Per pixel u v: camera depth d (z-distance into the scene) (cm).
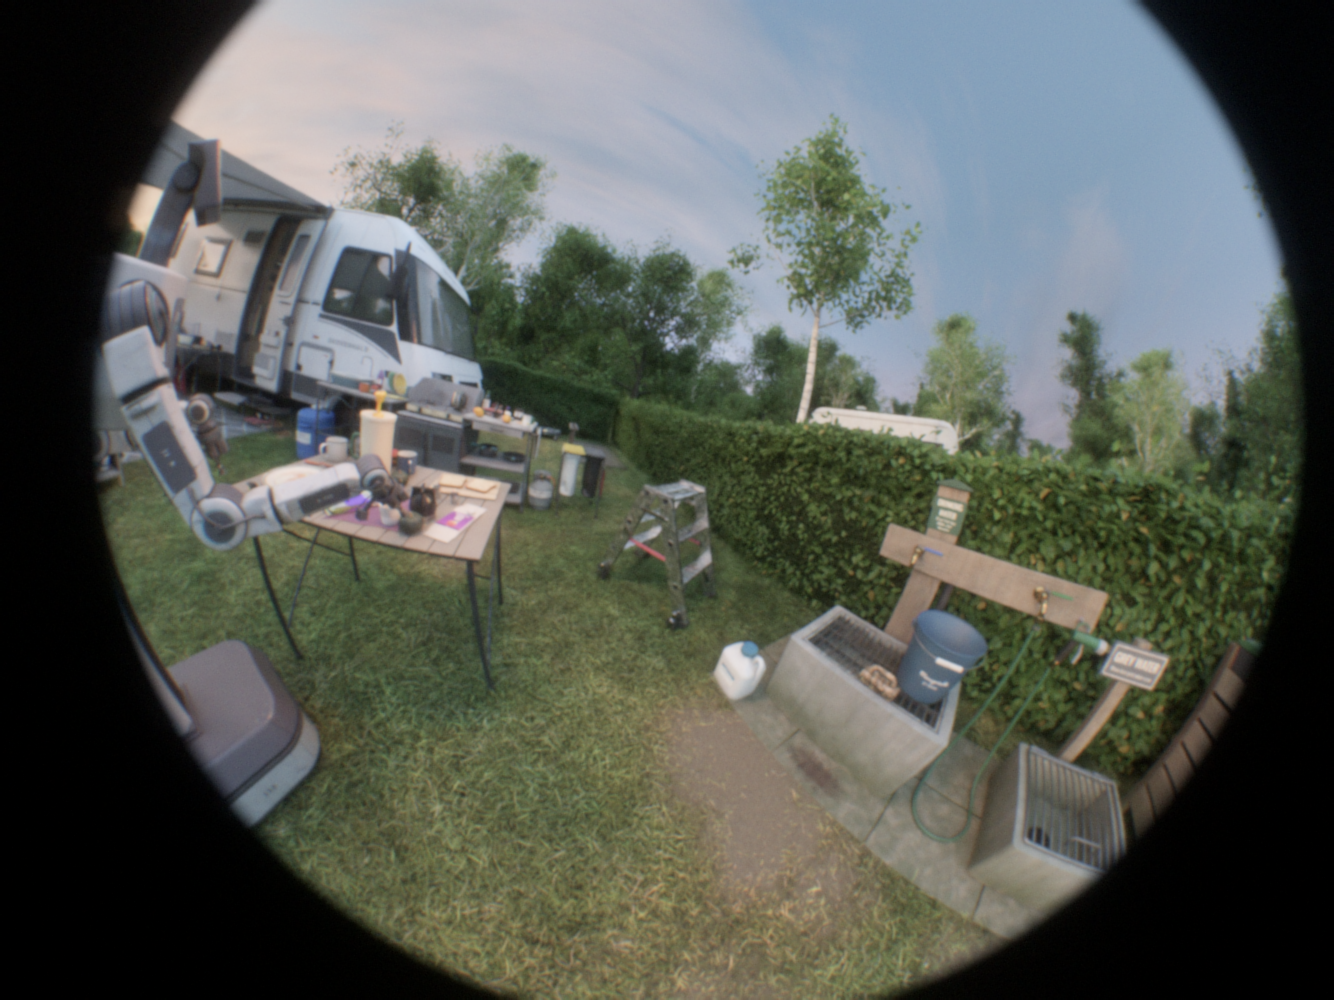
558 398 581.2
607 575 147.8
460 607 73.3
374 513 36.5
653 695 69.7
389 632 40.3
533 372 540.2
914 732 28.8
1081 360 705.3
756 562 194.2
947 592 65.2
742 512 223.8
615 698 63.1
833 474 153.7
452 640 56.5
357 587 44.5
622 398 688.7
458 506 62.5
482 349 675.0
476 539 52.3
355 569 46.8
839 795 26.1
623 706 61.2
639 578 155.8
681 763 42.0
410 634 46.0
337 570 41.8
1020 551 54.4
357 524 29.6
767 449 207.2
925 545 77.4
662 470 376.5
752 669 75.1
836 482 148.9
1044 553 43.3
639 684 73.8
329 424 93.1
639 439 500.4
